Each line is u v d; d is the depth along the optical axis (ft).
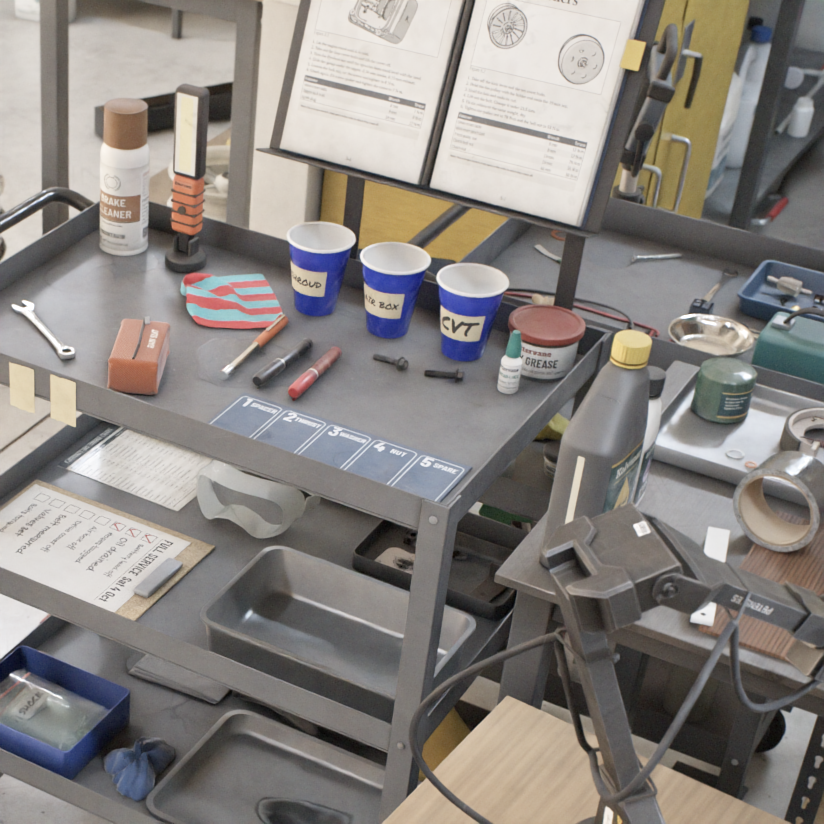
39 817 9.236
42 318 7.672
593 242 8.750
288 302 7.836
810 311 7.465
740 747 8.441
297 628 7.719
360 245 11.454
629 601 4.581
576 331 7.256
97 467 8.697
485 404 7.178
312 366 7.273
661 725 8.637
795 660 5.050
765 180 14.167
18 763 8.433
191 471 8.687
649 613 6.041
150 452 8.815
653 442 6.397
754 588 4.817
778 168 14.356
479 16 6.787
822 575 6.213
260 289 7.908
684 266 8.562
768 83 12.817
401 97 7.015
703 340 7.846
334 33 7.092
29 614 10.599
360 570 8.041
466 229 10.993
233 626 7.704
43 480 8.605
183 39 18.292
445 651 7.591
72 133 16.318
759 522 6.377
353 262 7.888
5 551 8.109
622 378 5.900
